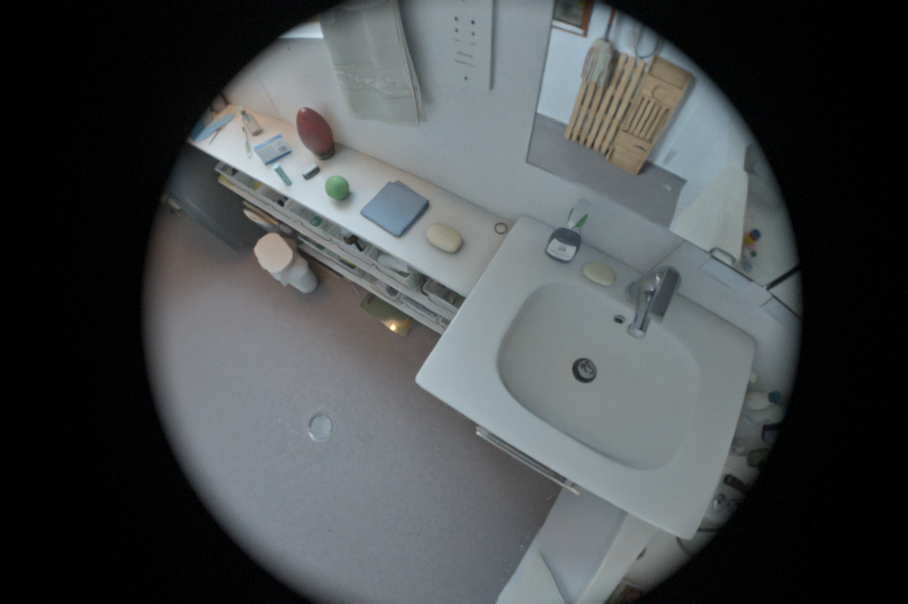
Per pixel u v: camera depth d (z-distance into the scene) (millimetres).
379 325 1434
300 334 1424
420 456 1232
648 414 595
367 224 712
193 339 1415
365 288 1368
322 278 1526
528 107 431
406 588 1045
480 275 660
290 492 1175
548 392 643
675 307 573
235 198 1328
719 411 500
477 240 692
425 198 714
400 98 486
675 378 581
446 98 496
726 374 524
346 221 716
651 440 552
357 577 1058
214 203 1237
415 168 734
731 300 513
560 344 680
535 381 650
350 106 529
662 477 466
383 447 1246
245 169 796
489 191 658
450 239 659
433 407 1302
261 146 742
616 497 459
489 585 1049
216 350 1394
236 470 1198
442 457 1229
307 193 752
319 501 1166
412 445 1248
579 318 669
